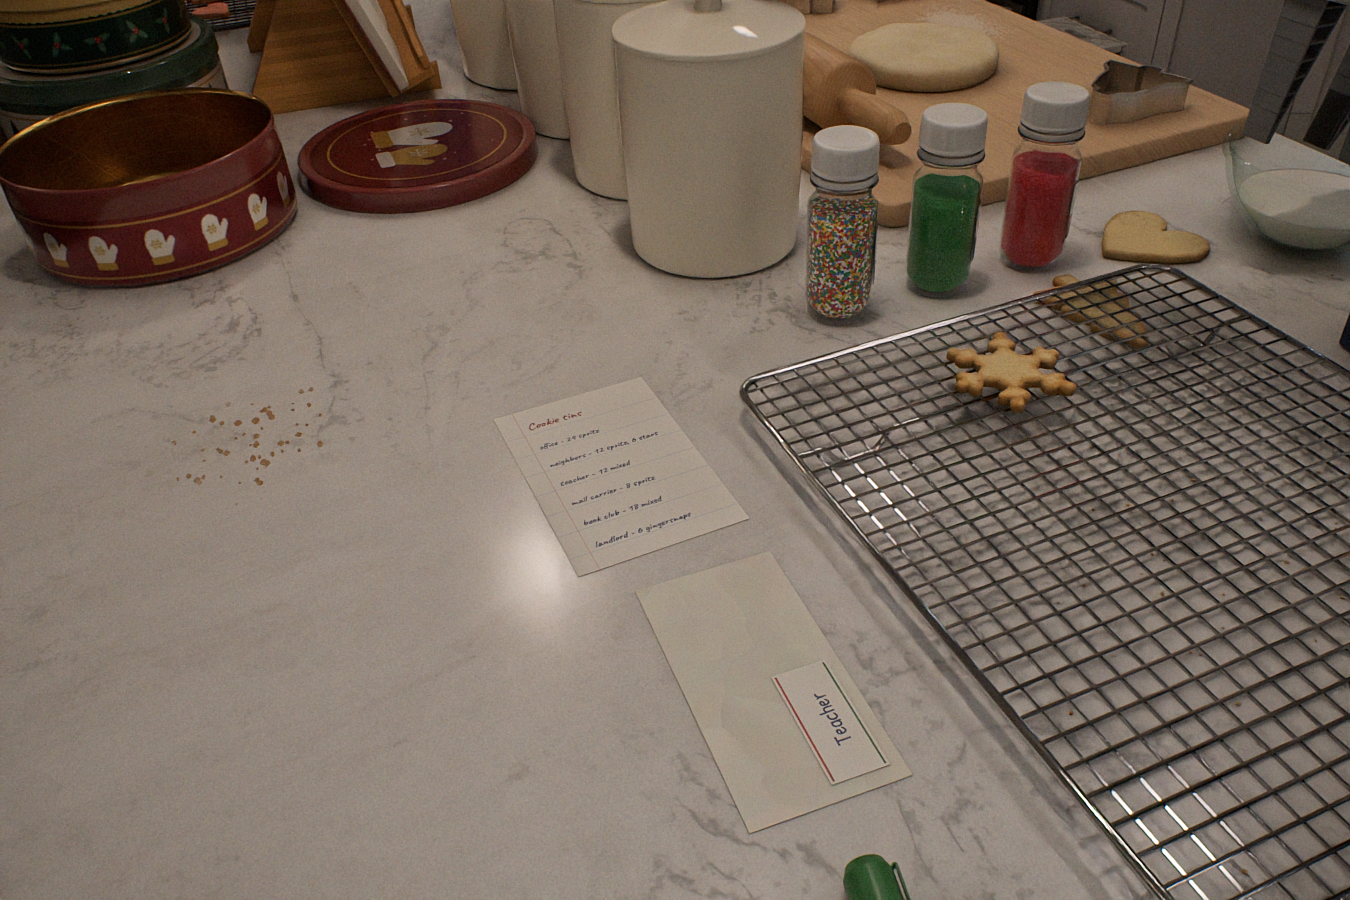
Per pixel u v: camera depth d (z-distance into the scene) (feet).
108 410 2.096
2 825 1.376
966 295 2.275
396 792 1.386
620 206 2.688
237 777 1.416
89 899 1.290
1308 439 1.850
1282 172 2.436
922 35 3.186
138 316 2.376
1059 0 10.407
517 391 2.079
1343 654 1.486
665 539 1.731
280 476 1.908
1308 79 8.149
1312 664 1.475
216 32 3.992
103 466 1.956
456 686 1.518
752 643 1.550
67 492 1.902
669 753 1.413
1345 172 2.640
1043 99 2.119
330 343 2.249
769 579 1.648
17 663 1.592
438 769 1.411
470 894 1.272
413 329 2.276
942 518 1.740
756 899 1.250
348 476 1.899
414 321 2.302
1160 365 2.042
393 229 2.649
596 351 2.176
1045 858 1.272
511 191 2.787
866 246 2.110
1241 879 1.240
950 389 2.015
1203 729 1.402
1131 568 1.633
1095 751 1.384
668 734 1.436
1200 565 1.631
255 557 1.747
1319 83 8.074
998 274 2.337
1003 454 1.859
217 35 3.963
